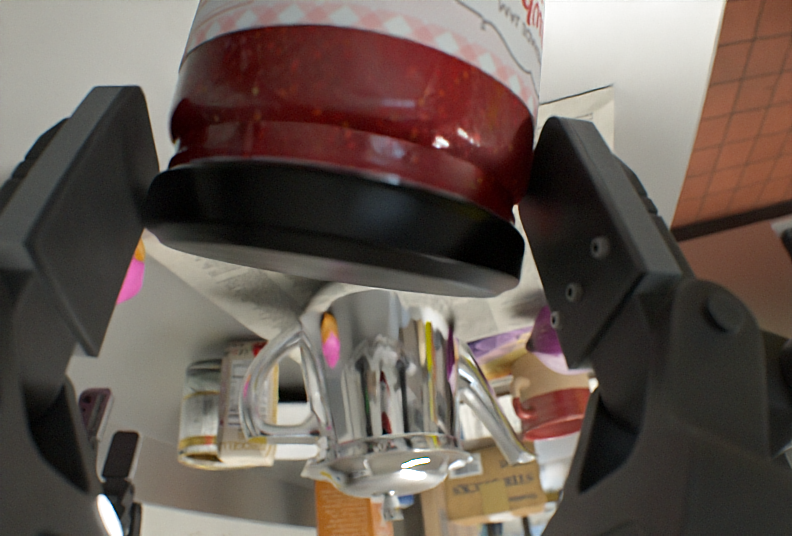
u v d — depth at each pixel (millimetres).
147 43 185
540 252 82
